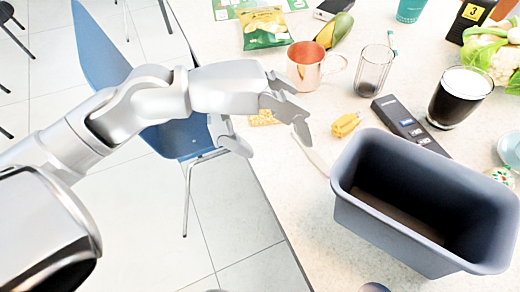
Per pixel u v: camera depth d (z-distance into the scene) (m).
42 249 0.138
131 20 2.234
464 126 0.640
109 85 0.797
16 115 1.721
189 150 0.992
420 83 0.718
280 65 0.776
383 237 0.458
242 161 1.487
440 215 0.487
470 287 0.467
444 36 0.814
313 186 0.572
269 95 0.318
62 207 0.159
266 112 0.664
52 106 1.753
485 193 0.420
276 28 0.804
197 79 0.323
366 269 0.485
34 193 0.163
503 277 0.475
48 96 1.802
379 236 0.464
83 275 0.181
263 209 1.337
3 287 0.128
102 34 0.960
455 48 0.784
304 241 0.513
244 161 1.487
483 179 0.417
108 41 0.985
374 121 0.657
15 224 0.147
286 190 0.569
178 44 2.052
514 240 0.367
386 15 0.881
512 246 0.363
